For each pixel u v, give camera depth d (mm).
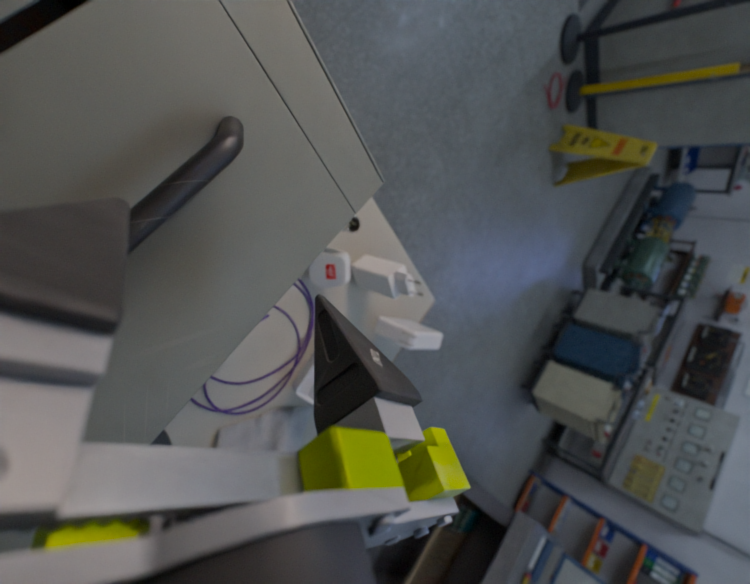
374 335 545
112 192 144
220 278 183
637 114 2637
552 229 3028
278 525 58
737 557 3764
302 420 488
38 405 51
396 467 91
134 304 160
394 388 121
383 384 117
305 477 82
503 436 3642
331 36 1222
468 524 2394
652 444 4500
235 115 167
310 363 445
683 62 2260
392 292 431
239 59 162
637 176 4231
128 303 158
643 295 5550
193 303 177
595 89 2459
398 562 2524
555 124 2537
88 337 59
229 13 154
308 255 216
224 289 186
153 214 129
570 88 2477
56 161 130
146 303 163
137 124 143
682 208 3895
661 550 4058
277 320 417
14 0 113
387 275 421
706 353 4847
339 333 137
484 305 2554
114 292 65
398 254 531
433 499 118
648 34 2251
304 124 192
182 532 55
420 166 1702
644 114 2610
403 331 493
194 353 185
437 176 1808
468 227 2132
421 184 1742
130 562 51
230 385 398
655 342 5347
